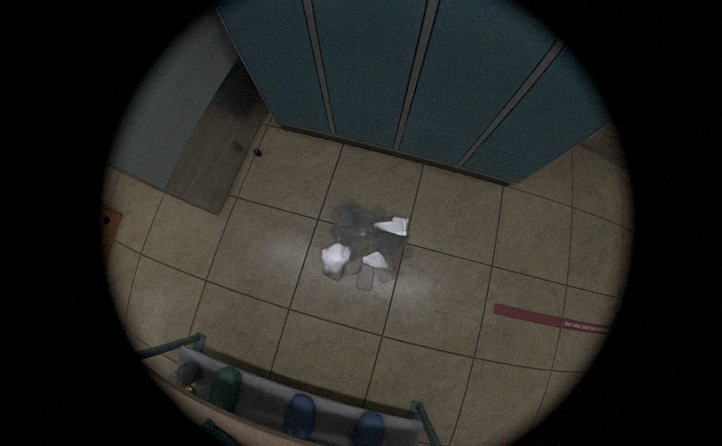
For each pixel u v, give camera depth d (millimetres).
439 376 939
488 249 1065
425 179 1137
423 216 1095
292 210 1091
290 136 1178
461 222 1092
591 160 1191
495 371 943
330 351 956
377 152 1165
